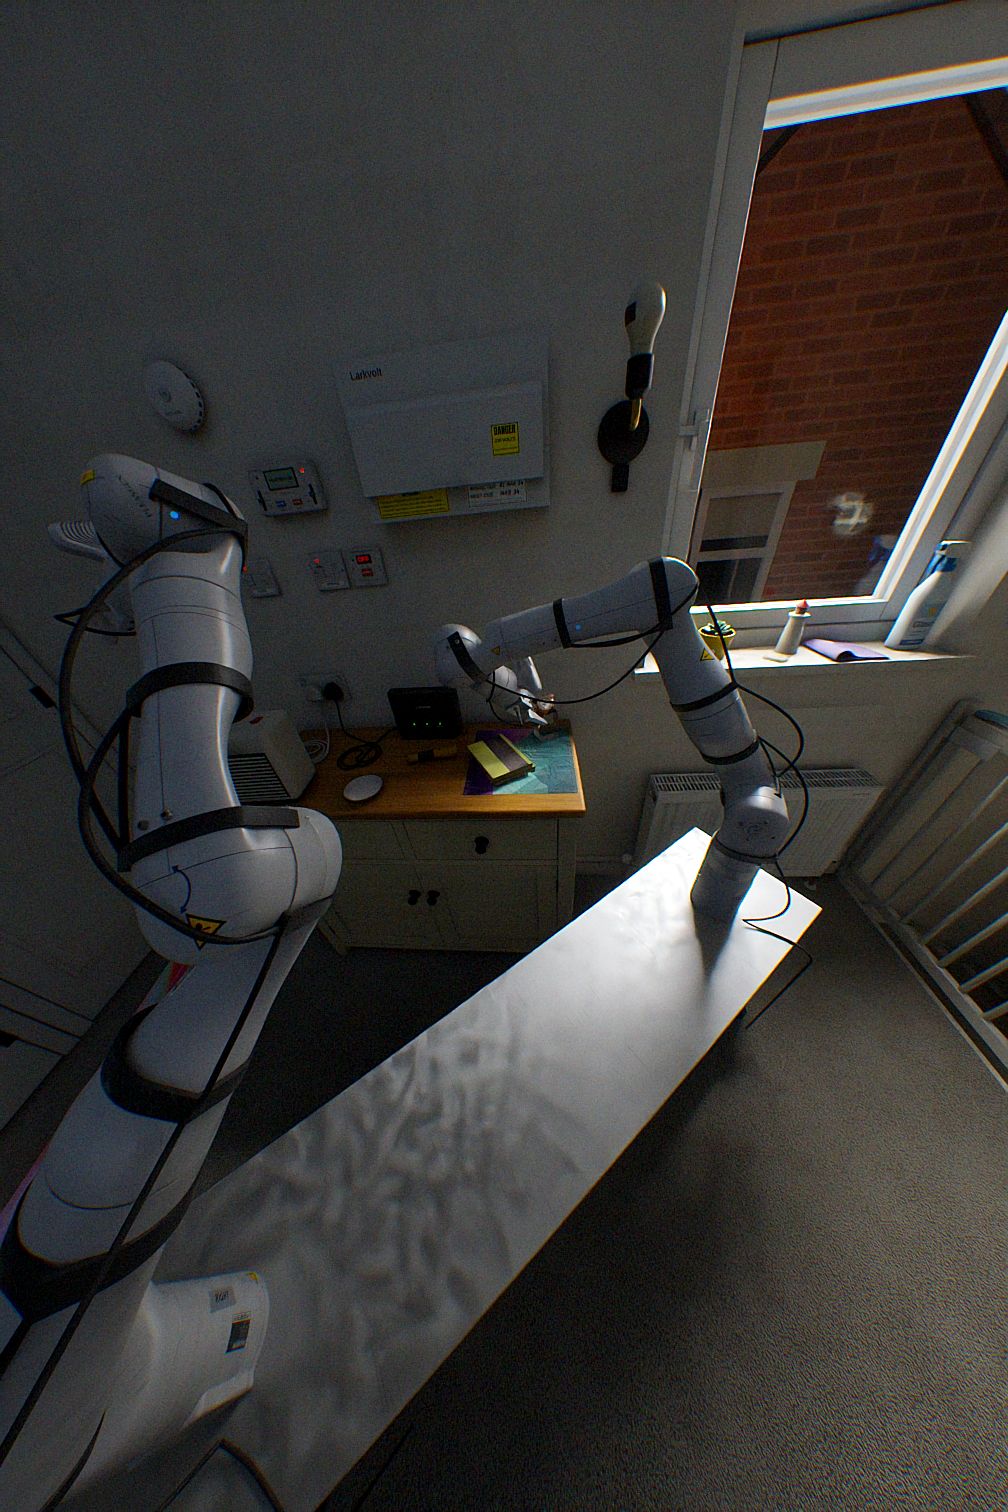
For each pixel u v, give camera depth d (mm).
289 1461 333
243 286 611
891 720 1021
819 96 539
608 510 774
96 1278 167
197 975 253
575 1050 583
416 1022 1136
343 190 544
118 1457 260
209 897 189
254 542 859
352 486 779
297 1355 379
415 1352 375
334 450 743
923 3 485
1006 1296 655
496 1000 655
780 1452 566
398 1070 581
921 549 877
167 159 536
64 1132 204
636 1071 554
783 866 1263
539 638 516
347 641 996
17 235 590
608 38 456
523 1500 555
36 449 772
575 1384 630
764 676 971
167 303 629
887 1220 741
